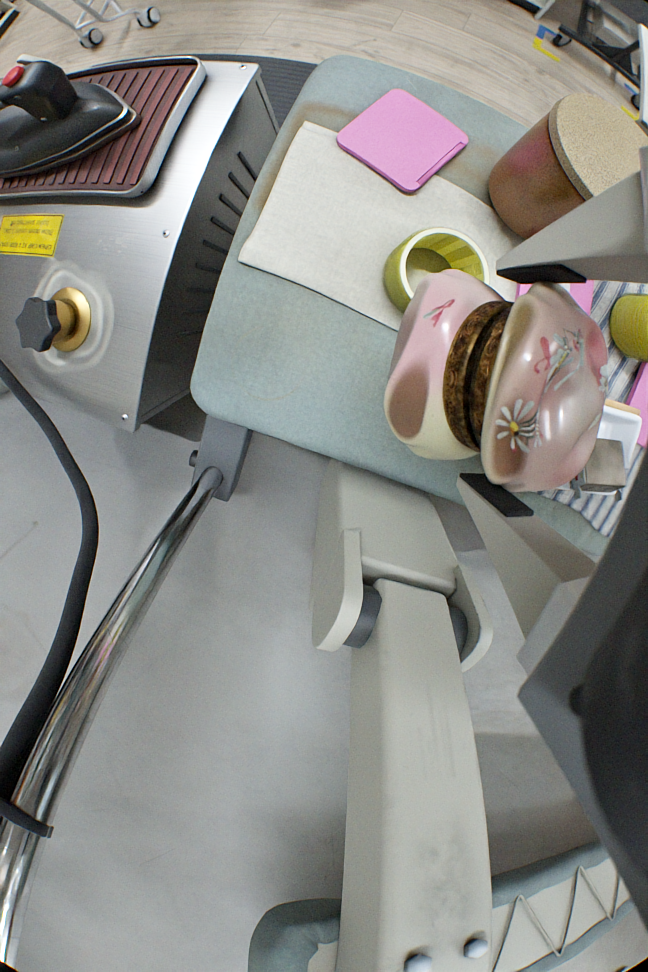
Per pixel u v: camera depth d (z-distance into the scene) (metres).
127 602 0.202
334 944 0.057
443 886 0.069
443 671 0.173
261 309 0.273
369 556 0.242
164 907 0.084
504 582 0.097
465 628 0.211
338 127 0.193
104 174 0.204
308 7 0.437
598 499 0.339
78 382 0.317
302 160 0.208
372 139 0.191
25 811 0.067
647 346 0.208
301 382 0.301
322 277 0.252
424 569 0.251
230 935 0.078
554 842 0.162
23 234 0.232
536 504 0.347
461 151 0.195
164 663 0.258
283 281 0.262
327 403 0.309
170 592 0.327
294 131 0.196
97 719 0.188
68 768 0.103
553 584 0.076
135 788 0.157
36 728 0.113
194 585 0.348
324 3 0.421
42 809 0.075
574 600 0.066
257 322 0.278
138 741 0.189
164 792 0.163
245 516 0.485
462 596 0.236
